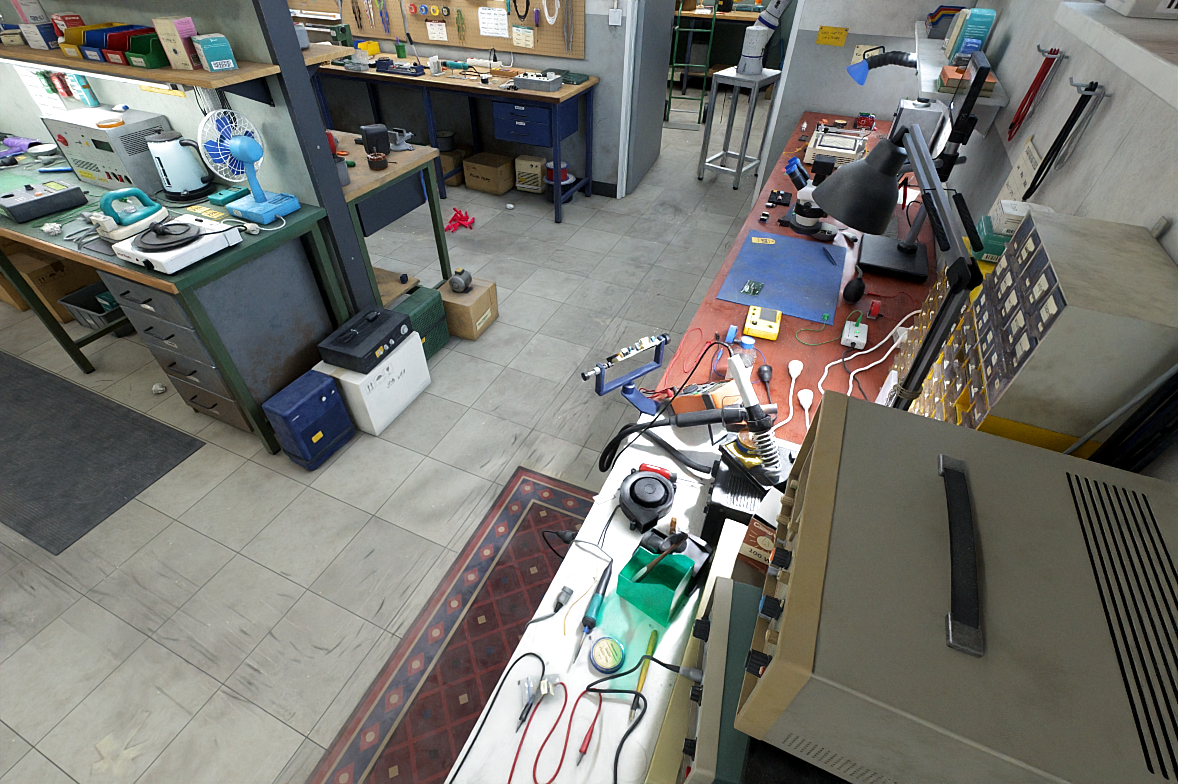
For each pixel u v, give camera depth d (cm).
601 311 306.8
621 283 330.2
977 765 38.4
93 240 185.6
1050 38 146.2
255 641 167.0
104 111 214.6
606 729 81.1
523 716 81.5
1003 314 78.5
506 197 428.0
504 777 76.5
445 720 150.7
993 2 235.9
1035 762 36.3
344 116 490.9
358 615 173.5
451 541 194.1
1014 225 100.5
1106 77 106.0
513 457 224.2
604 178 422.0
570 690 85.1
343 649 165.4
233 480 214.0
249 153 183.8
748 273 183.8
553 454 225.6
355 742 146.6
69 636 167.7
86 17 198.8
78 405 244.8
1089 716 38.4
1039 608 44.3
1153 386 58.6
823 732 45.1
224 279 192.5
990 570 46.9
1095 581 46.2
